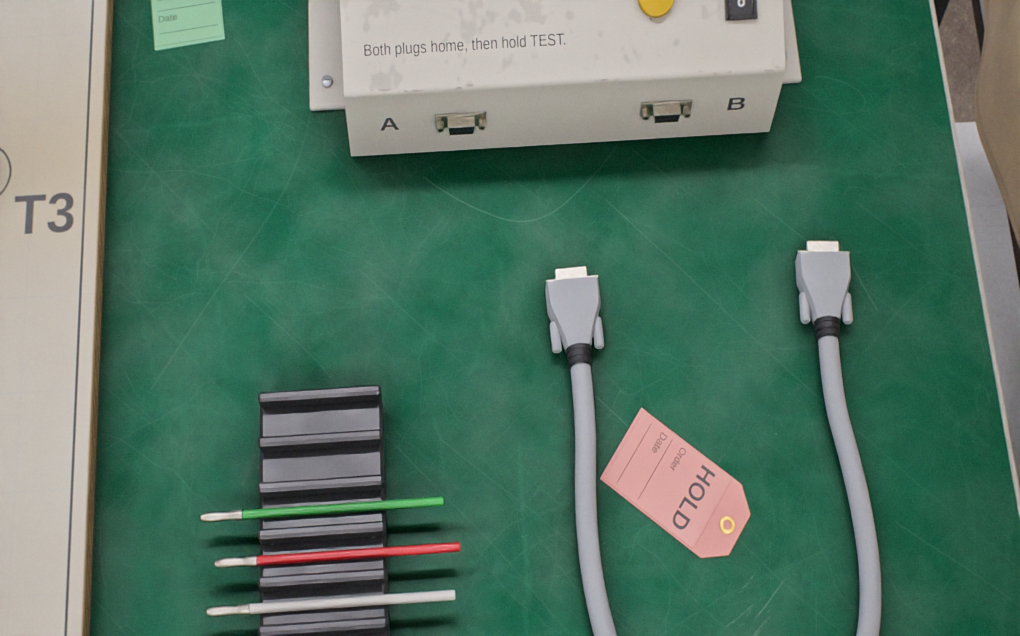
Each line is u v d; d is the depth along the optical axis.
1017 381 1.629
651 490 0.916
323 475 0.903
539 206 0.981
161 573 0.896
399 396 0.936
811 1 1.036
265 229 0.973
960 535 0.910
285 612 0.875
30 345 0.924
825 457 0.925
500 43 0.938
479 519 0.910
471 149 0.994
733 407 0.936
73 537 0.884
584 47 0.940
